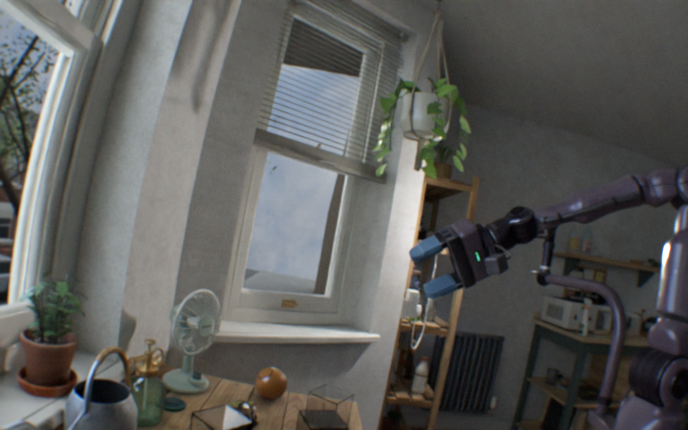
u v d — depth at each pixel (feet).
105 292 2.436
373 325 5.042
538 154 8.772
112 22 2.298
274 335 4.088
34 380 1.659
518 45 5.815
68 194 2.222
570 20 4.764
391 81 5.541
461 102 4.246
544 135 8.817
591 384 7.850
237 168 3.851
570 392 6.461
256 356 4.050
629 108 6.785
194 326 2.724
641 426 1.391
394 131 5.368
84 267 2.436
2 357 1.685
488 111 8.755
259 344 4.069
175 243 3.351
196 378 2.690
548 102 7.632
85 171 2.381
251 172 4.387
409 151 5.287
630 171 8.939
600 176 8.859
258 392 2.833
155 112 2.539
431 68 5.511
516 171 8.704
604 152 8.913
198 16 2.801
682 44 4.321
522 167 8.721
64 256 2.267
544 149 8.792
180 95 2.853
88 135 2.336
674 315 1.473
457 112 8.701
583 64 5.788
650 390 1.413
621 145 8.831
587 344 6.494
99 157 2.492
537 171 8.742
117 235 2.468
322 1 4.608
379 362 5.146
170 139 2.847
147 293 2.863
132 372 2.693
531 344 8.300
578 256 8.033
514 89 7.458
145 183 2.559
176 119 2.881
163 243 3.068
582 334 6.598
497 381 8.359
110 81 2.454
